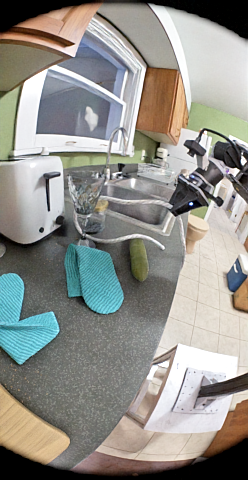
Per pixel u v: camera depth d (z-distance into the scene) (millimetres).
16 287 210
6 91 210
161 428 188
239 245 2543
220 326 1043
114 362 150
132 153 1204
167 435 254
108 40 280
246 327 986
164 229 473
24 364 117
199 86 1151
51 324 175
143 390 536
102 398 104
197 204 266
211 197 224
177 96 841
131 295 250
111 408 93
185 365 443
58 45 79
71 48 104
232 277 1483
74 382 117
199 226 1775
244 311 1169
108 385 121
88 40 265
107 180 875
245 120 1435
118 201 311
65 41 73
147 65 709
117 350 165
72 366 136
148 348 171
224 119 1713
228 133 1831
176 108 954
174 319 1125
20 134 367
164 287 274
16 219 256
